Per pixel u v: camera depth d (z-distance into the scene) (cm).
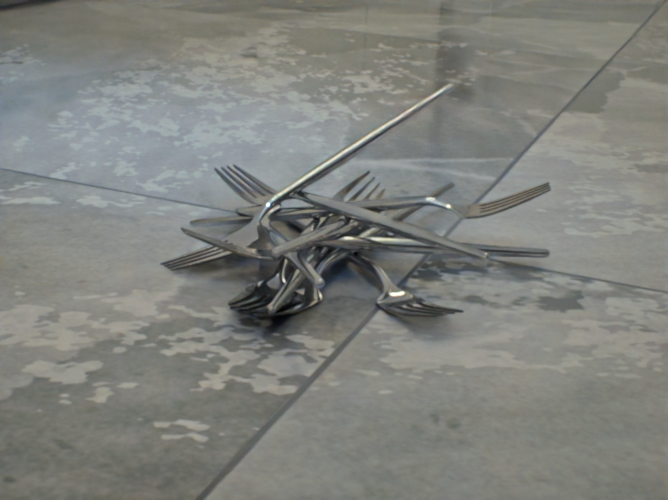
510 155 71.4
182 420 37.2
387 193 62.4
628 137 77.5
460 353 43.1
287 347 42.9
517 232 57.1
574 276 51.5
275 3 132.2
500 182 65.5
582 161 70.9
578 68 101.5
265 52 101.7
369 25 119.6
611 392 40.6
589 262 53.4
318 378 40.5
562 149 73.5
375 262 52.0
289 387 39.8
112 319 44.6
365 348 43.1
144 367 40.7
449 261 52.6
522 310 47.4
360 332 44.5
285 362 41.7
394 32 116.0
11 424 36.4
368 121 78.3
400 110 82.1
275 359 41.9
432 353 43.0
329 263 48.6
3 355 41.1
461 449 36.2
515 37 116.6
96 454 34.9
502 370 41.9
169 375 40.2
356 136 74.2
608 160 71.4
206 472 34.2
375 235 51.4
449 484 34.2
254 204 54.0
